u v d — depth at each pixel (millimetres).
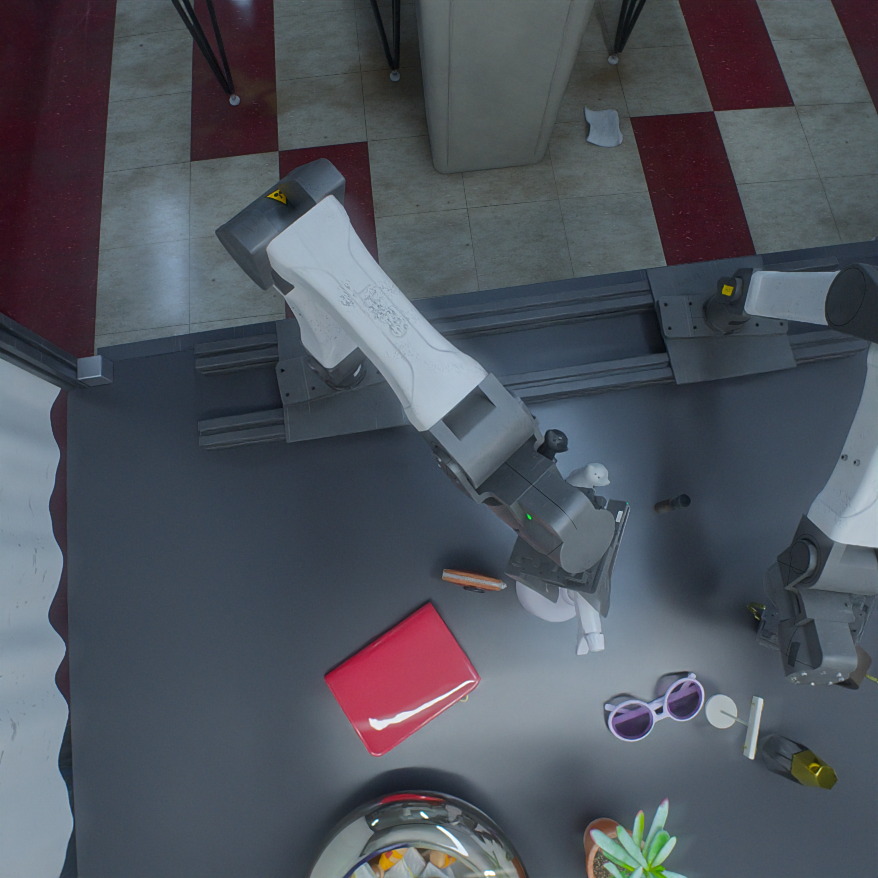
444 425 424
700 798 759
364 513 854
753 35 1999
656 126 1902
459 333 903
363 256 416
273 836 751
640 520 849
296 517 853
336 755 775
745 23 2013
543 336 918
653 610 818
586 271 1773
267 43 1998
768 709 785
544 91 1550
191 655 807
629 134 1895
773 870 736
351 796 763
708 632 810
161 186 1858
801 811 753
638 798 760
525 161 1843
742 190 1842
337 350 674
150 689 796
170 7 2046
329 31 2008
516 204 1831
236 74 1966
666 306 869
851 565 508
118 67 1981
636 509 852
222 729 784
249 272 484
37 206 1846
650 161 1869
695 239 1799
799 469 865
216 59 1792
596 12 2024
